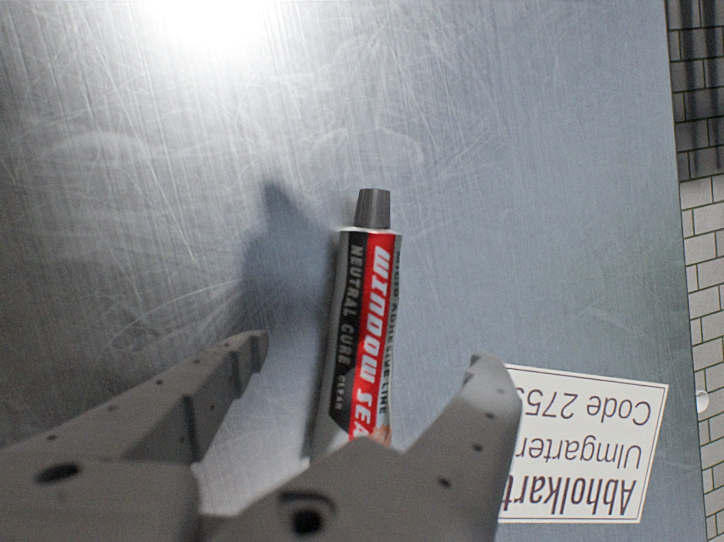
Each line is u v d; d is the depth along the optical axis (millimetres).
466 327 168
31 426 129
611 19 175
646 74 182
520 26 163
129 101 129
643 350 194
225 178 138
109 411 70
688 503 211
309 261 148
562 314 180
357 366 135
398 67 151
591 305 184
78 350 130
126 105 129
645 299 192
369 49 148
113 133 128
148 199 132
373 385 139
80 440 61
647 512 203
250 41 137
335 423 139
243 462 147
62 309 128
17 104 121
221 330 142
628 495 198
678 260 196
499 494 57
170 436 71
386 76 150
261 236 143
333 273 151
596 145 178
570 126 173
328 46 144
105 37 126
